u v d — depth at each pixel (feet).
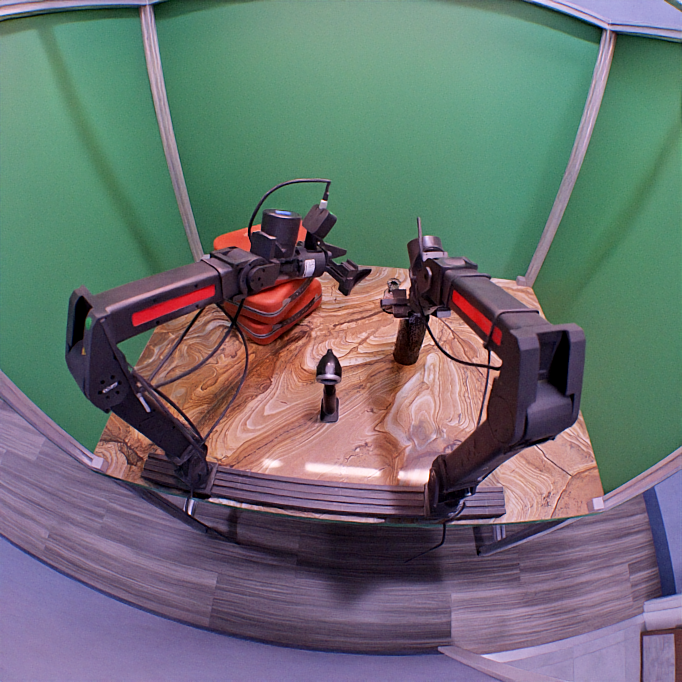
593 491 2.005
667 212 1.482
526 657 2.779
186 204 3.184
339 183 3.037
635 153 1.690
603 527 3.879
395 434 2.396
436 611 3.372
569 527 3.968
